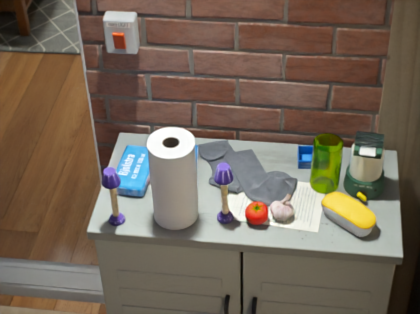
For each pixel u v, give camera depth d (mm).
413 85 2105
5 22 4364
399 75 2092
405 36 2017
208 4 2037
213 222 2045
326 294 2078
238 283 2101
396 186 2122
